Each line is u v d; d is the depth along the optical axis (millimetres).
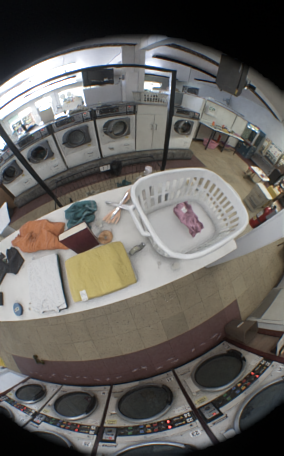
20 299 565
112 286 506
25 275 625
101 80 678
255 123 1509
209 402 281
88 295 498
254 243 700
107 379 982
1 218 748
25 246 632
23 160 505
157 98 946
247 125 1762
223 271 1511
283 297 889
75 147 1456
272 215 519
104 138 1546
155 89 2193
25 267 644
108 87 862
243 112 1561
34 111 2389
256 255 1596
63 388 713
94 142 1555
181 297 1406
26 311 543
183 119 1390
